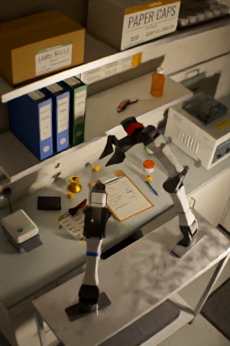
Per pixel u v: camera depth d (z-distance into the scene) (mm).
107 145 1914
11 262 1968
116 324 1757
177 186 1862
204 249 2081
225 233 3349
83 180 2392
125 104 2085
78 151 2282
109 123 2002
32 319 2086
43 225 2145
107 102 2120
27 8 1572
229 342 2658
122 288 1890
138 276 1943
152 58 2300
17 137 1866
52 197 2256
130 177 2440
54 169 2235
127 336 2407
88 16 1742
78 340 1686
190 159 2592
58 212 2214
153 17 1703
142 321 2488
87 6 1770
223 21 2060
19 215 2018
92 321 1758
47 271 1954
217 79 2908
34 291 1872
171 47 2351
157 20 1732
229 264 3135
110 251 2428
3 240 2053
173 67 2484
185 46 2434
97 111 2060
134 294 1872
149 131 1810
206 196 2673
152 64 2333
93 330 1727
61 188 2335
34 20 1518
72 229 2144
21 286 1881
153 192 2372
